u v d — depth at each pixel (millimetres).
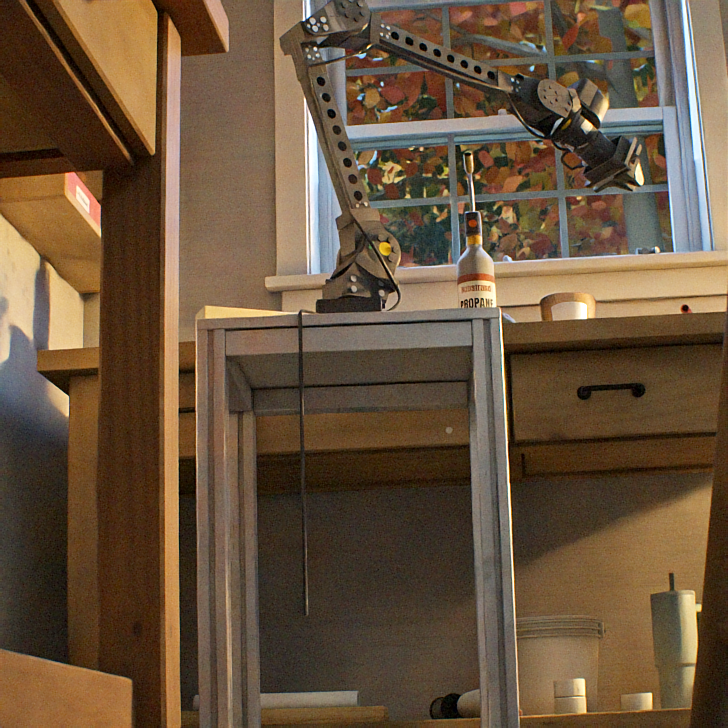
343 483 3268
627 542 3273
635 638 3224
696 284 3373
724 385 957
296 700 2847
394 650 3274
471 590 3286
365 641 3285
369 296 2362
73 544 2825
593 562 3271
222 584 2107
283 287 3450
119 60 1401
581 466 3143
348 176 2421
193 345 2847
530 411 2800
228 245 3526
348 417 2834
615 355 2807
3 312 2975
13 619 2926
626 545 3272
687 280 3377
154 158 1531
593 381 2800
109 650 1421
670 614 2941
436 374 2477
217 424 2160
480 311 2182
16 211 2968
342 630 3296
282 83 3589
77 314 3480
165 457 1466
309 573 3332
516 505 3318
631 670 3210
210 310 3037
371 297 2349
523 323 2789
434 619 3280
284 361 2374
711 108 3462
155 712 1403
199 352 2185
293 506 3370
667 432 2766
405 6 3831
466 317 2181
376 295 2369
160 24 1566
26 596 3012
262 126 3586
